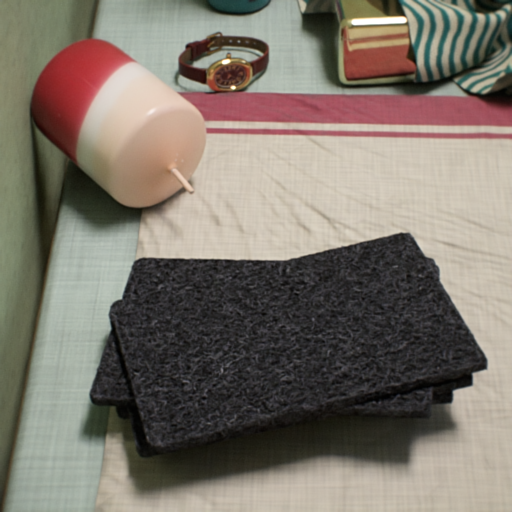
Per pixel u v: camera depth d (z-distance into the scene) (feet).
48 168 2.885
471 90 2.933
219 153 2.768
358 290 2.232
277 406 2.041
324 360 2.117
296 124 2.846
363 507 2.047
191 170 2.627
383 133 2.818
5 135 2.403
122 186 2.525
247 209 2.625
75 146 2.564
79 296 2.443
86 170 2.580
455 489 2.069
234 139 2.807
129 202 2.568
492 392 2.233
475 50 2.961
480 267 2.483
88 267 2.506
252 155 2.765
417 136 2.809
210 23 3.202
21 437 2.181
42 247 2.804
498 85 2.884
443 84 2.982
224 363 2.128
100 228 2.596
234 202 2.641
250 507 2.049
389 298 2.211
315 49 3.104
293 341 2.156
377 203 2.637
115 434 2.164
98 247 2.551
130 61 2.617
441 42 2.911
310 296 2.241
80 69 2.580
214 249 2.527
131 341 2.194
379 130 2.827
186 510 2.043
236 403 2.054
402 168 2.726
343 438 2.157
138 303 2.269
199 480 2.089
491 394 2.229
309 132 2.824
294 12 3.238
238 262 2.354
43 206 2.818
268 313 2.210
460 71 2.993
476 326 2.358
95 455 2.144
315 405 2.036
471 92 2.956
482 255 2.509
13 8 2.482
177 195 2.656
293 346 2.143
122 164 2.493
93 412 2.217
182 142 2.542
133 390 2.111
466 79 2.985
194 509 2.044
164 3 3.280
